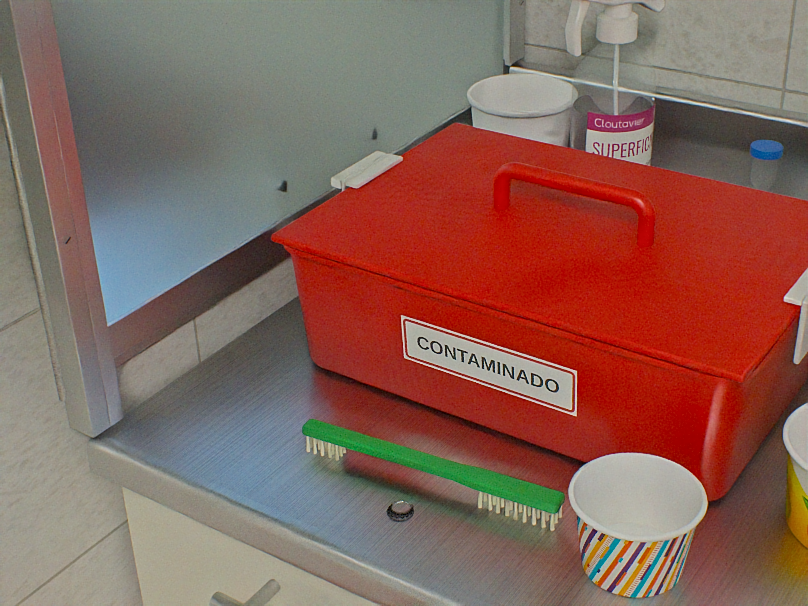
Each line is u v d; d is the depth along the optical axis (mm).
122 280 830
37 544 847
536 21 1195
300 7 911
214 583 864
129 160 806
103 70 767
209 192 880
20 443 809
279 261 986
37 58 708
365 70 1000
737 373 691
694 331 730
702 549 726
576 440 789
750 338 721
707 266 797
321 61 949
